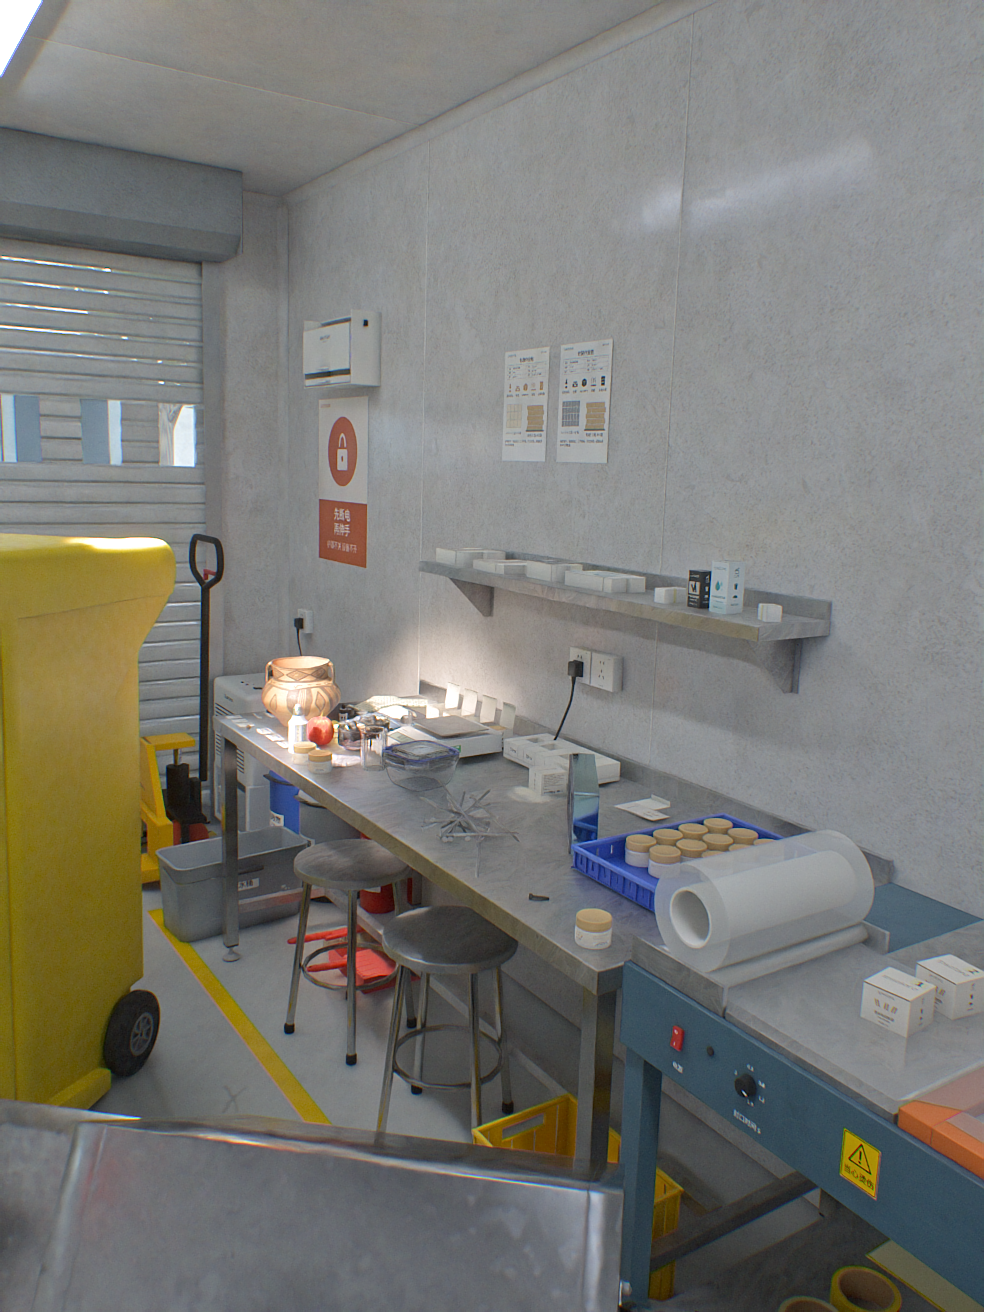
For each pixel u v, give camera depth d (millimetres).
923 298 1845
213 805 4320
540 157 2743
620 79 2465
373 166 3511
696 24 2252
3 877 2050
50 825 2204
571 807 2042
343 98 2961
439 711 3029
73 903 2330
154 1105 2455
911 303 1866
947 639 1850
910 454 1888
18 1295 1358
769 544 2178
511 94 2825
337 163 3613
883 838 1990
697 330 2309
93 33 2558
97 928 2426
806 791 2139
